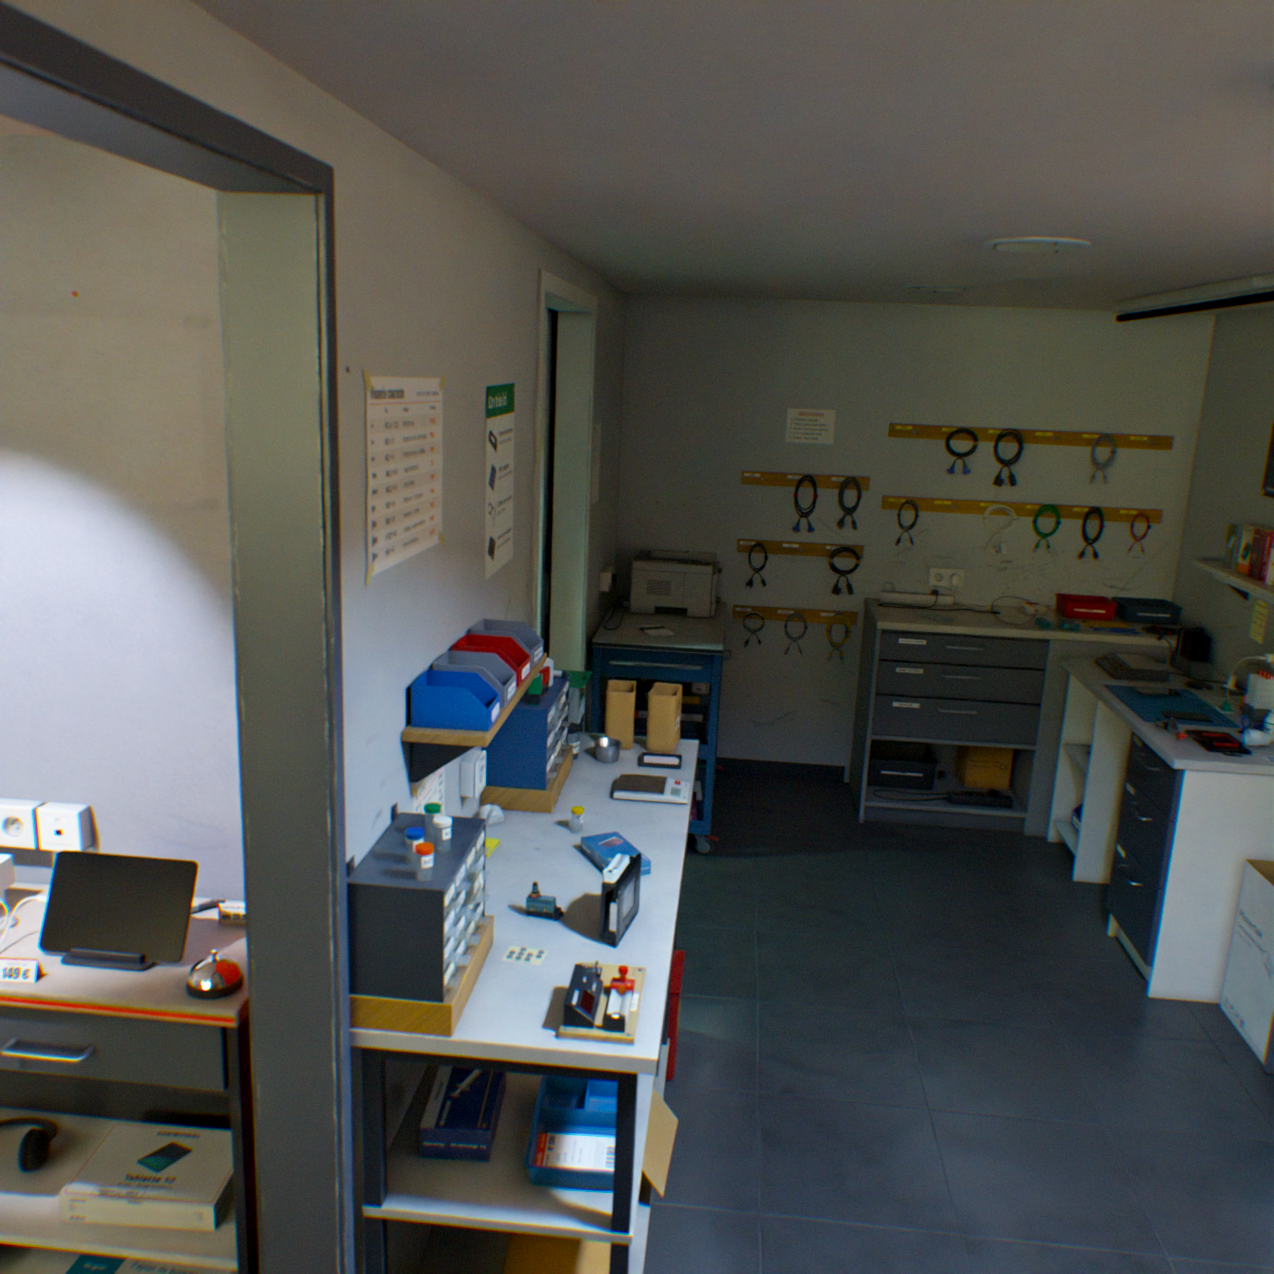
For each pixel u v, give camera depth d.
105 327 1.855
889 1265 2.441
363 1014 1.703
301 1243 1.754
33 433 1.908
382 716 1.807
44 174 1.809
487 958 1.928
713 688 4.280
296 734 1.563
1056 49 1.102
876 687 4.725
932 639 4.657
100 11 0.926
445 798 2.256
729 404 5.011
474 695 2.021
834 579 5.140
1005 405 4.898
